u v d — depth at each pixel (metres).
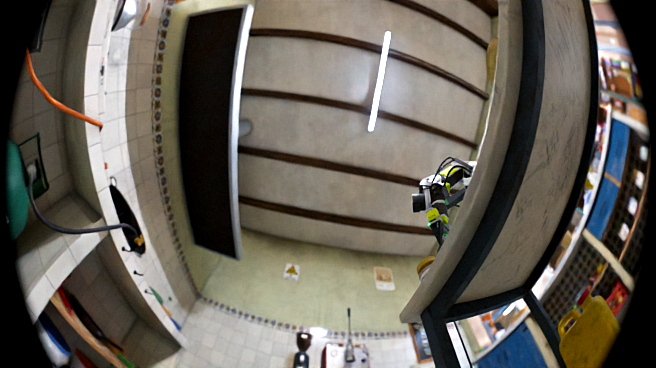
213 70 1.040
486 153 0.238
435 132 2.231
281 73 2.141
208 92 1.095
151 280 0.926
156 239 1.040
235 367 1.108
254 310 1.758
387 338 1.673
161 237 1.105
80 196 0.305
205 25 0.911
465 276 0.276
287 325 1.689
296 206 2.788
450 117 2.236
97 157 0.279
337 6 1.811
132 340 0.499
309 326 1.743
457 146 2.374
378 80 2.021
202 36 0.941
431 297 0.350
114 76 0.466
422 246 3.021
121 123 0.617
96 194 0.290
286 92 2.136
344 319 1.889
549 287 0.612
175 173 1.270
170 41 0.827
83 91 0.168
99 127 0.275
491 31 1.661
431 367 1.278
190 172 1.316
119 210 0.546
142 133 0.821
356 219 2.806
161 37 0.721
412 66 2.042
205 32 0.932
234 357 1.196
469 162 0.612
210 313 1.519
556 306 0.554
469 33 1.683
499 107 0.206
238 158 2.551
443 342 0.268
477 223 0.276
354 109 2.188
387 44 1.830
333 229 2.913
